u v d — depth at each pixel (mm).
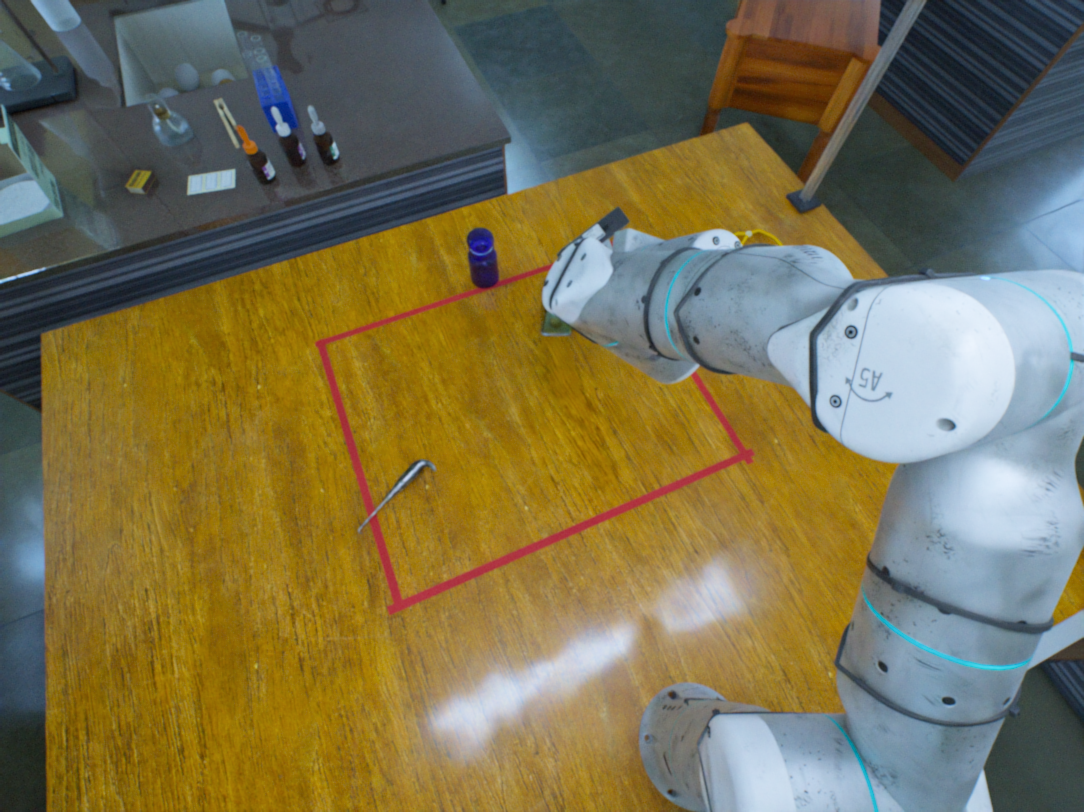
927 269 311
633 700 821
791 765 435
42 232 1124
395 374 1078
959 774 385
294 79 1363
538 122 2662
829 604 886
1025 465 324
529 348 1108
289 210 1210
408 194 1305
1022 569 320
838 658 428
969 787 396
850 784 426
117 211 1153
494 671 838
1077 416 313
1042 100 2192
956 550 334
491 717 810
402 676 834
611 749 792
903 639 372
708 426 1030
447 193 1351
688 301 441
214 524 939
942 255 2287
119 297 1216
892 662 382
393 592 890
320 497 962
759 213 1285
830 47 1675
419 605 881
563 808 760
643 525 943
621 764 784
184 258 1202
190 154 1235
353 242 1235
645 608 881
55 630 861
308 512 950
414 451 1003
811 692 828
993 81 2201
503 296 1168
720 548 926
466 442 1012
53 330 1121
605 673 838
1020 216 2393
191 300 1158
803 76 1776
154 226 1134
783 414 1043
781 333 356
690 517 950
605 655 849
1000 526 321
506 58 2899
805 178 2065
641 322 505
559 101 2737
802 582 901
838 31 1714
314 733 799
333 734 799
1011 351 264
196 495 963
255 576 900
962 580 336
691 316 438
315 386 1065
